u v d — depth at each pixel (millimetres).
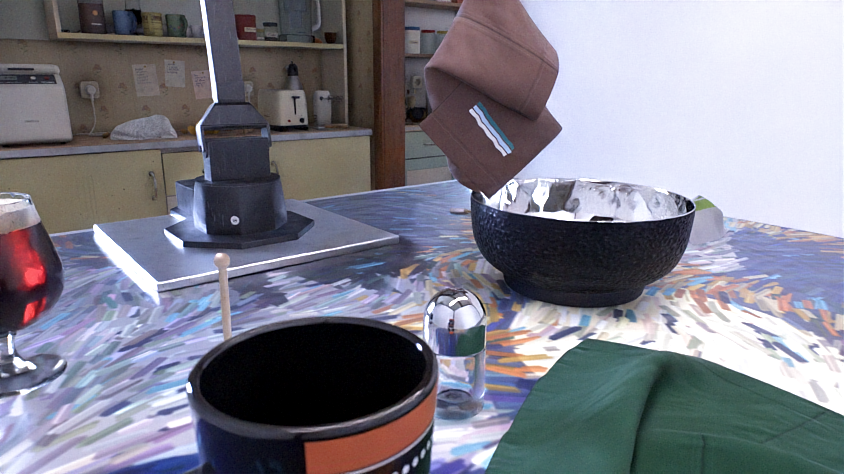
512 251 630
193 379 188
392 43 2889
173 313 631
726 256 846
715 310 651
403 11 2889
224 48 856
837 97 923
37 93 2162
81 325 599
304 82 3210
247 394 224
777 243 915
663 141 1157
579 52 1272
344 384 241
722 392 477
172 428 427
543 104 558
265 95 2836
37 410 448
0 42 2374
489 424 435
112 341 564
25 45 2425
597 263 596
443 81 580
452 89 584
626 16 1175
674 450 369
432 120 591
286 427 163
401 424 175
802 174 978
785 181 1000
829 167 947
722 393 476
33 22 2415
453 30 564
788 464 349
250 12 2941
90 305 650
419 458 188
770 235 961
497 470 380
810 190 973
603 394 440
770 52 986
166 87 2789
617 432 385
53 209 2220
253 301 665
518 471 376
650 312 644
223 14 853
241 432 163
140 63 2700
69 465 386
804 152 971
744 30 1011
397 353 227
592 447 377
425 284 724
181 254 792
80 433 420
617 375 464
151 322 607
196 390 182
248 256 786
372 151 3087
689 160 1123
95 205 2305
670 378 476
